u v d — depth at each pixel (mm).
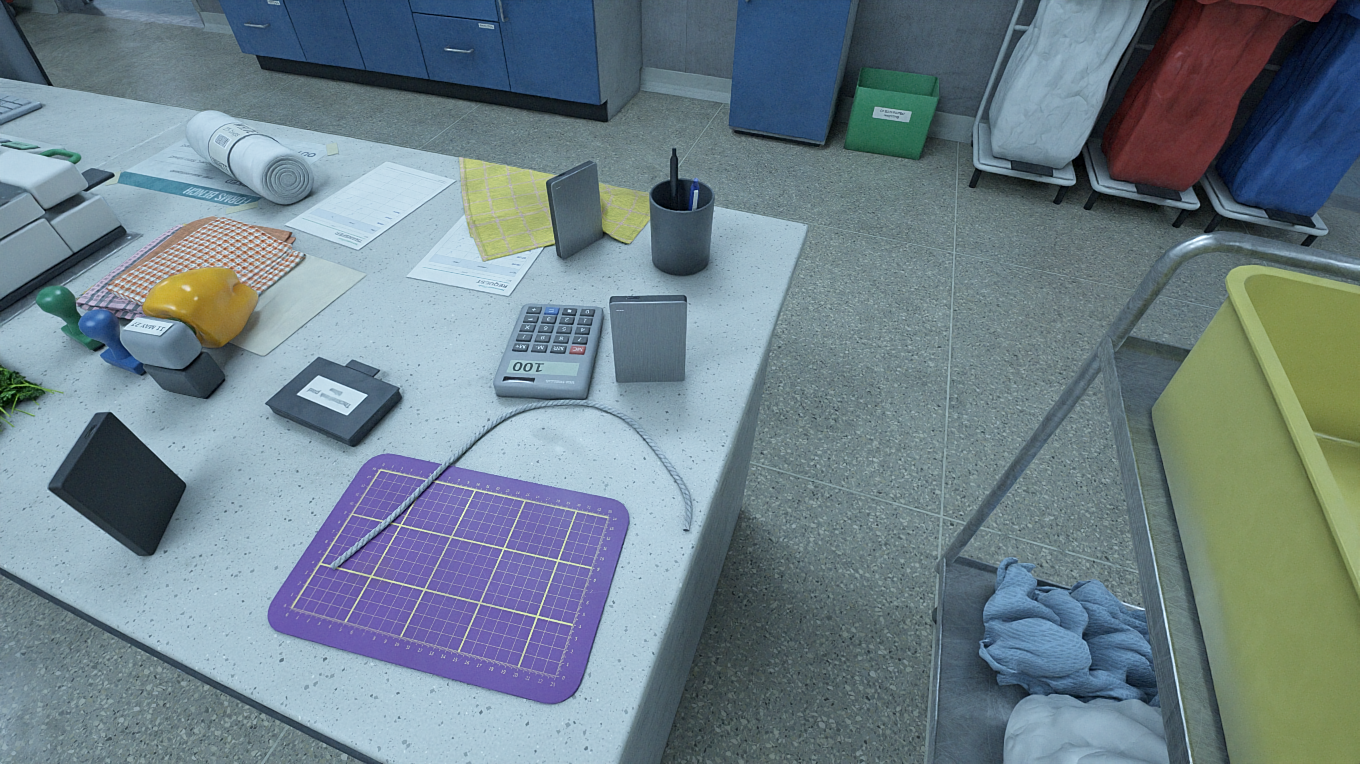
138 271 731
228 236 786
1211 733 427
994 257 2088
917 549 1330
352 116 2798
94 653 1144
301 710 432
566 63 2554
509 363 652
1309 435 404
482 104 2892
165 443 594
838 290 1948
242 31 2987
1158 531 542
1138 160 2153
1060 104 2102
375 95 2964
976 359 1741
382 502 550
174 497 543
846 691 1128
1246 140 2144
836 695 1123
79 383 648
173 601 485
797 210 2272
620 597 496
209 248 767
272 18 2873
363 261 804
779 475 1460
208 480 566
